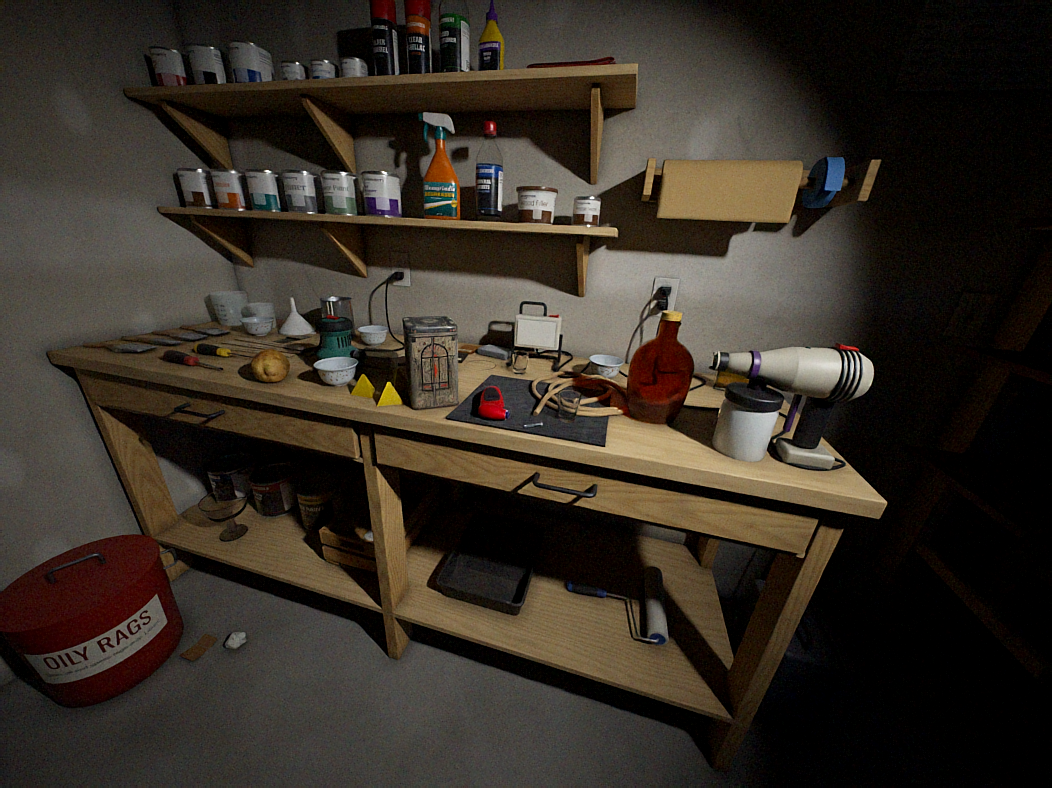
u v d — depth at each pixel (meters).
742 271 1.050
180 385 0.937
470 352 1.214
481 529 1.358
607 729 1.034
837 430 1.131
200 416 0.928
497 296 1.261
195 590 1.358
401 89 0.944
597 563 1.299
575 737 1.014
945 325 0.974
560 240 1.146
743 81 0.909
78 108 1.034
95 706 1.021
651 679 0.960
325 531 1.188
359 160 1.221
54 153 1.004
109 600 0.960
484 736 1.005
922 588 1.233
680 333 1.151
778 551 0.705
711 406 0.921
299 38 1.138
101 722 0.990
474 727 1.023
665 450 0.709
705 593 1.208
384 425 0.809
